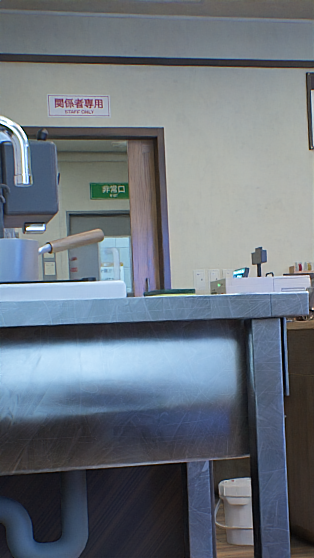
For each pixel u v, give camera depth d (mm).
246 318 1447
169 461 1416
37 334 1373
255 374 1412
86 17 6634
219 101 6835
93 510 1840
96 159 10148
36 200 2526
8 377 1365
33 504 1816
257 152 6896
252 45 6886
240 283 5986
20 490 1811
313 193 6987
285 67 6926
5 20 6518
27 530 1552
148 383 1408
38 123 6565
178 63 6755
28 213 2525
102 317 1342
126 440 1401
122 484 1852
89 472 1838
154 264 6888
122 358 1400
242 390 1440
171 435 1415
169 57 6758
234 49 6858
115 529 1849
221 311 1379
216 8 6651
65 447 1382
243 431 1440
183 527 1877
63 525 1572
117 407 1398
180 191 6776
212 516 1891
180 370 1418
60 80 6596
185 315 1368
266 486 1416
